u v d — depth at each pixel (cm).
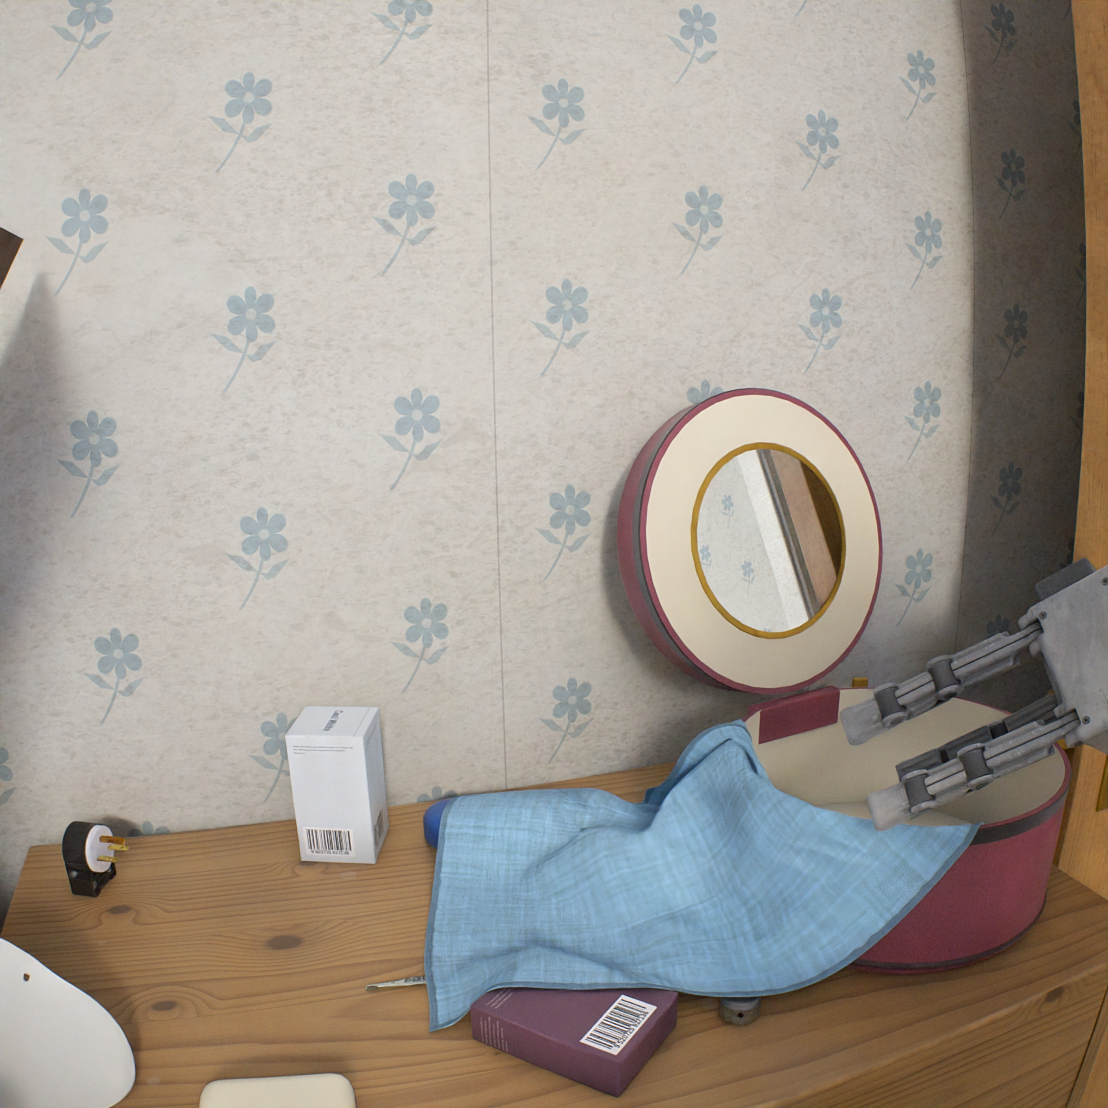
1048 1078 58.5
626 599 88.0
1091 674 43.6
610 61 76.1
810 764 78.0
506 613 84.6
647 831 65.3
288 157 70.0
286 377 74.1
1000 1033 52.1
